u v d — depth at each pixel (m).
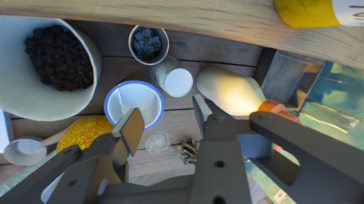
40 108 0.182
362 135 0.474
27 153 0.273
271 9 0.085
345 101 0.537
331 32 0.115
